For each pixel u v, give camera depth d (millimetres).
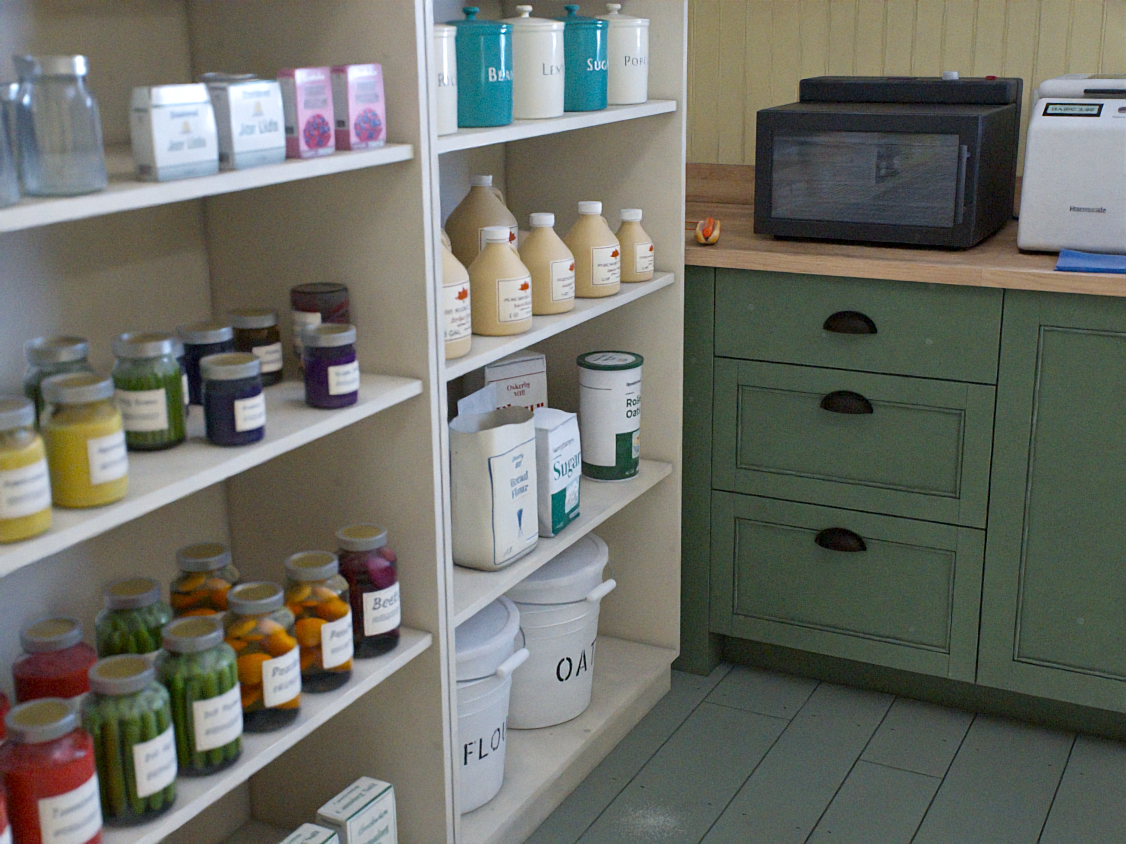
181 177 1569
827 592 2924
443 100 2018
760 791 2649
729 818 2563
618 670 2901
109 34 1920
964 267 2606
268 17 1983
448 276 2090
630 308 2840
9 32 1778
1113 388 2574
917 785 2665
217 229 2116
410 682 2166
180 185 1545
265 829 2363
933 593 2822
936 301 2668
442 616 2119
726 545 2992
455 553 2361
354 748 2251
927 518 2781
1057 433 2637
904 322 2705
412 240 1968
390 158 1886
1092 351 2574
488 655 2324
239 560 2262
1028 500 2686
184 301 2105
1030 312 2597
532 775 2514
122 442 1531
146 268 2029
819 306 2772
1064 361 2600
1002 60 3106
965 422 2701
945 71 2950
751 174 3397
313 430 1805
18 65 1408
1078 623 2708
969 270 2603
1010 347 2629
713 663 3117
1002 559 2735
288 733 1837
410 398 2036
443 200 2696
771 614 2994
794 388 2838
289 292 2086
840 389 2795
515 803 2428
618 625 3039
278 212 2059
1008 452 2678
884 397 2759
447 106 2026
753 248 2828
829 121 2789
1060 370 2607
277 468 2180
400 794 2232
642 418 2890
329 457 2129
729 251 2801
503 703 2403
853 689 3033
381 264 2001
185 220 2088
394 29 1899
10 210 1350
